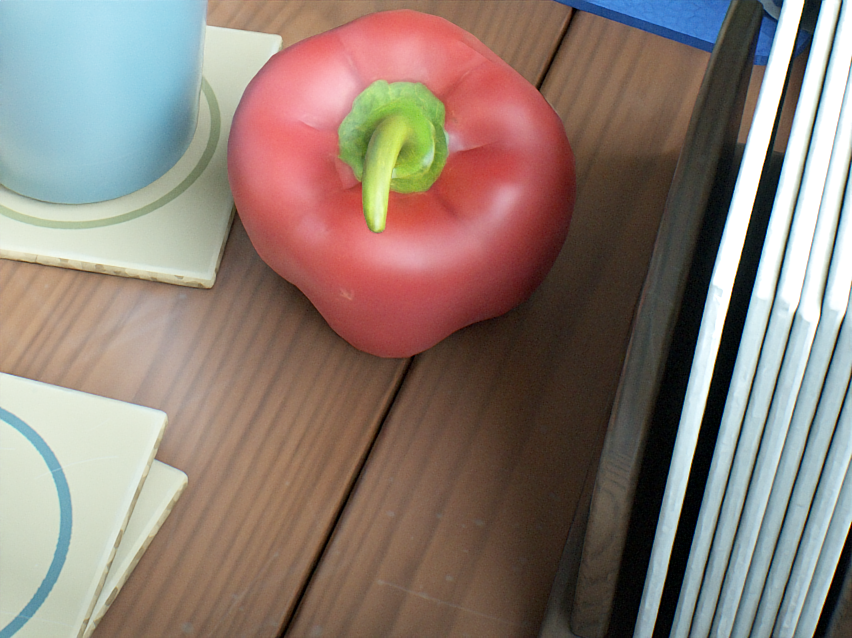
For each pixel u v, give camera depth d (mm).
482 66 463
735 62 427
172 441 467
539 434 468
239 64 557
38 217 513
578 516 438
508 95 455
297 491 456
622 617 419
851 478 344
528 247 446
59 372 482
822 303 325
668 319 385
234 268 507
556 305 497
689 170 400
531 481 458
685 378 466
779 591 371
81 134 491
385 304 441
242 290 501
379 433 471
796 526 356
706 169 400
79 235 509
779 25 369
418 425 470
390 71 465
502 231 441
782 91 393
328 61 466
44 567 430
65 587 426
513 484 458
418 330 452
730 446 349
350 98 464
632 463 378
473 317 463
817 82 358
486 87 457
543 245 450
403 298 439
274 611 433
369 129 459
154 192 520
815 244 330
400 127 437
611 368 483
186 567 441
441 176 450
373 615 432
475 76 460
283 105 461
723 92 416
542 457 463
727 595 376
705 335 331
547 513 452
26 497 443
